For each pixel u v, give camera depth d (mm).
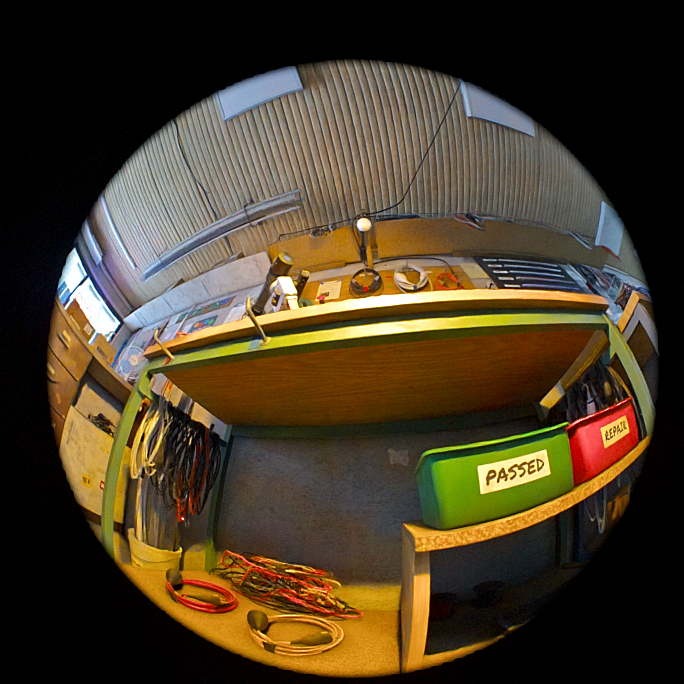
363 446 729
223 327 407
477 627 166
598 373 299
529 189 987
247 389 571
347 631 247
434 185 1187
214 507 599
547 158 655
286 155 1021
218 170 1009
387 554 499
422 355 442
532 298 303
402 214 1335
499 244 1265
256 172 1099
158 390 1132
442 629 206
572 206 904
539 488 183
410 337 339
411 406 626
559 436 207
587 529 298
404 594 272
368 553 510
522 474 200
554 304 301
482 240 1270
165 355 446
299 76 439
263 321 385
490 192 1130
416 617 124
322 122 826
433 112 692
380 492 624
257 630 165
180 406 642
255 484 697
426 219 1213
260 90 474
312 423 743
